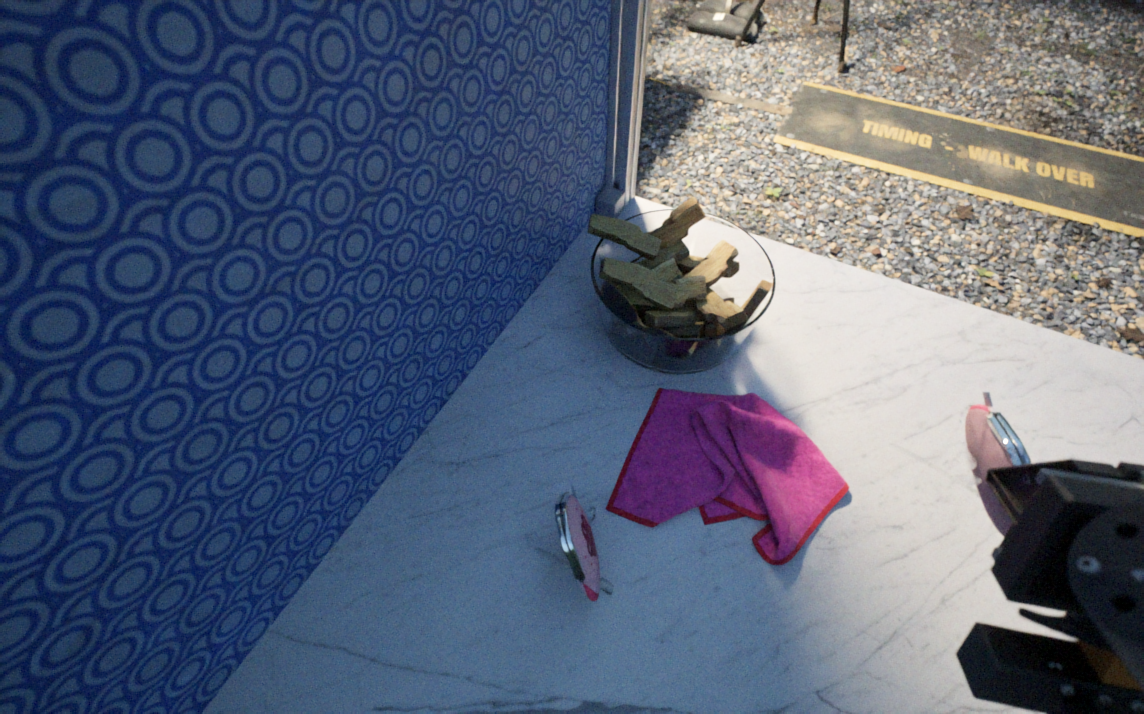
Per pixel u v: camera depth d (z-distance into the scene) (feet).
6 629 1.060
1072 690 0.867
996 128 7.690
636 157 2.927
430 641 1.778
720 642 1.773
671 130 7.760
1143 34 9.472
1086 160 7.226
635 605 1.841
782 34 9.518
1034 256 6.199
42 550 1.065
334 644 1.774
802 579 1.889
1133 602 0.599
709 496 2.021
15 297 0.880
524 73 1.924
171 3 0.919
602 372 2.414
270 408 1.452
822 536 1.977
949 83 8.504
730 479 2.052
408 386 2.011
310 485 1.720
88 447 1.070
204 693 1.640
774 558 1.900
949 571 1.903
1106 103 8.123
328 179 1.342
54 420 0.998
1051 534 0.871
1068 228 6.471
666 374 2.406
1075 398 2.323
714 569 1.910
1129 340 5.458
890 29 9.589
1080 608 0.926
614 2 2.295
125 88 0.906
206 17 0.974
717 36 9.446
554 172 2.418
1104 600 0.607
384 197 1.537
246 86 1.081
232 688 1.702
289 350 1.436
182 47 0.958
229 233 1.165
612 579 1.891
